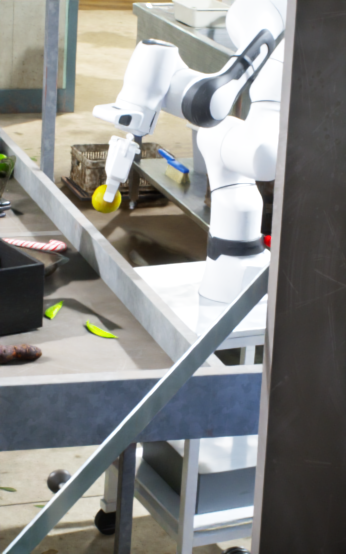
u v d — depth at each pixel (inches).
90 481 68.93
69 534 141.73
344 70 65.62
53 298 122.42
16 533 141.30
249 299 68.44
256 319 123.86
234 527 128.59
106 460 68.83
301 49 64.60
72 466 155.43
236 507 130.42
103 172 250.14
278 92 123.41
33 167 150.70
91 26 414.67
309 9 64.09
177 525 128.30
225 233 126.00
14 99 306.72
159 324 113.61
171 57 111.70
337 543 74.34
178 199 225.59
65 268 129.84
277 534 72.94
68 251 134.40
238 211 125.13
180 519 125.85
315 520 73.41
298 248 67.90
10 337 113.60
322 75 65.35
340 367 70.85
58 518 69.03
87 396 99.99
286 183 66.57
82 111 313.47
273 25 116.80
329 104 65.95
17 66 304.93
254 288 68.33
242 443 133.93
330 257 68.61
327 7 64.34
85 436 100.97
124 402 100.90
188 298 127.74
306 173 66.73
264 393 69.44
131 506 125.22
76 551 138.77
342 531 74.19
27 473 153.28
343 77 65.72
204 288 128.44
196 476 124.28
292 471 71.97
